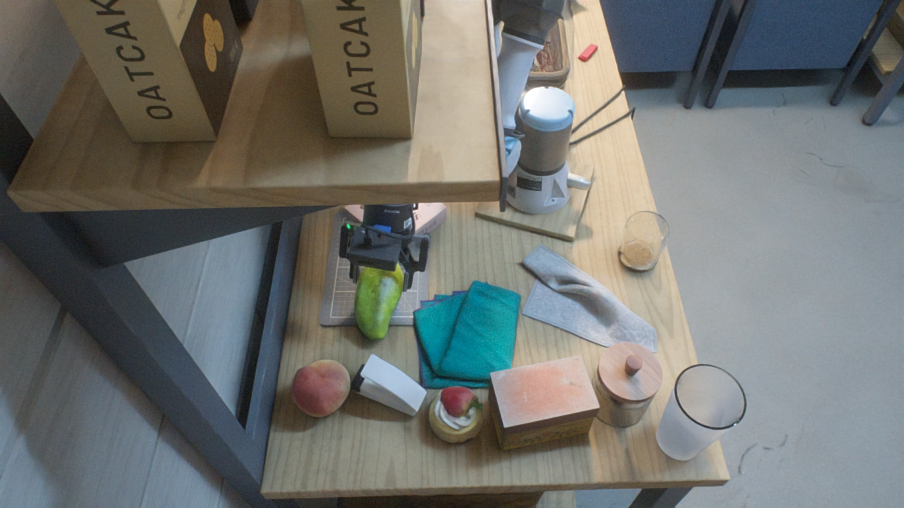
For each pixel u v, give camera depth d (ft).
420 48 1.513
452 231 3.818
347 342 3.374
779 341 6.689
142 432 2.188
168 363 2.020
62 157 1.348
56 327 1.743
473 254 3.715
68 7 1.113
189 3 1.241
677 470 2.968
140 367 1.978
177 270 2.498
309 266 3.669
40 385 1.664
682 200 7.858
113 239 1.566
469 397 2.962
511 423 2.794
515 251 3.727
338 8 1.130
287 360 3.313
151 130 1.342
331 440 3.059
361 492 2.947
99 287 1.635
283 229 3.580
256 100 1.454
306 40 1.588
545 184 3.696
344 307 3.490
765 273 7.204
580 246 3.747
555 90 3.484
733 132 8.575
